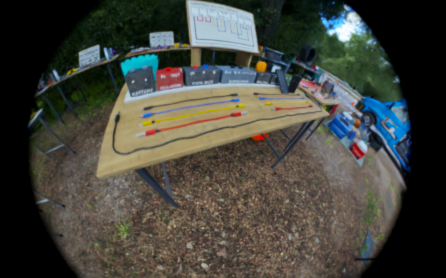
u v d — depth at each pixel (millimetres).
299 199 987
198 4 362
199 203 888
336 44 17338
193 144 293
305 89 850
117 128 293
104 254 464
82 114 1299
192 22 399
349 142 1885
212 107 405
